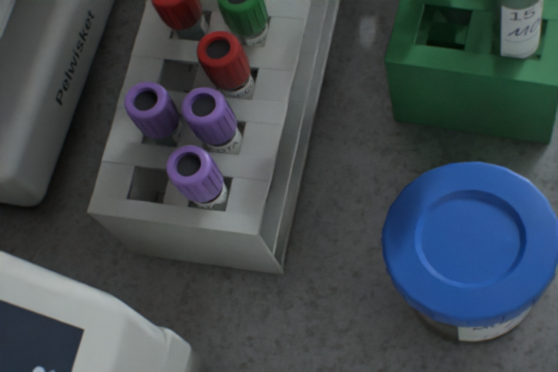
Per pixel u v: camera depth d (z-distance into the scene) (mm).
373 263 430
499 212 357
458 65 390
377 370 414
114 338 319
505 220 356
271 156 389
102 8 472
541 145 436
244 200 385
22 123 426
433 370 410
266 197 385
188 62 411
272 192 417
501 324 372
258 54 406
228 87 390
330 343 421
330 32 463
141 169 430
